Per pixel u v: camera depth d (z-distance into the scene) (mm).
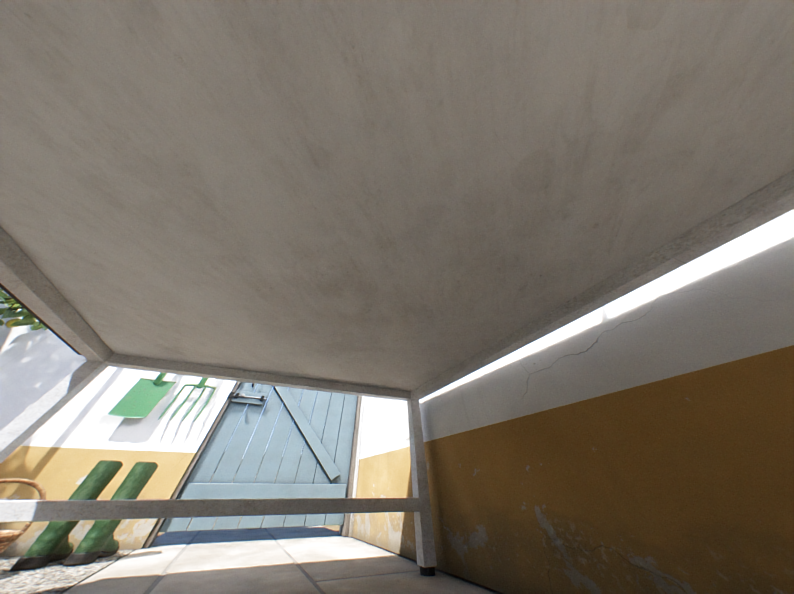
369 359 941
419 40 277
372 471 1478
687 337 494
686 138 353
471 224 467
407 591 636
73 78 302
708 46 280
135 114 330
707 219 459
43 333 1591
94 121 337
